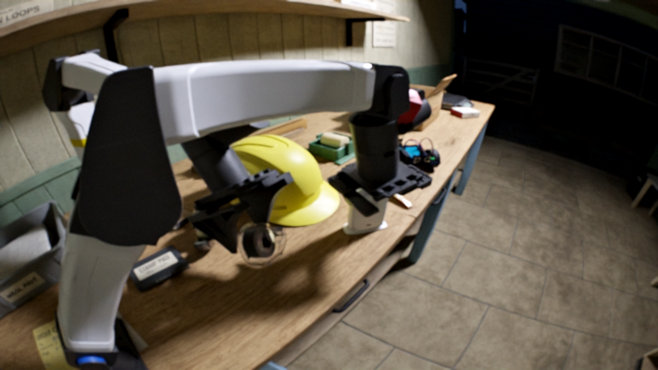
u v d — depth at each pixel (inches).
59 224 14.75
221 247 18.12
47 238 14.63
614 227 49.94
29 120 15.08
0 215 13.95
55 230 17.94
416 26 66.92
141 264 15.31
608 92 93.58
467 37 137.13
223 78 5.72
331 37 43.06
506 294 40.41
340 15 37.87
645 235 42.10
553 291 37.71
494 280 44.35
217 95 5.83
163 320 11.87
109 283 5.77
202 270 15.98
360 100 8.94
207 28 26.09
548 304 35.14
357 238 18.86
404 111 10.68
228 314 12.87
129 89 3.83
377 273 40.23
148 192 5.03
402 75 9.39
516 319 34.29
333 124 41.68
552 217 59.83
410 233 48.59
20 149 15.09
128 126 4.15
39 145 16.85
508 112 149.61
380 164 12.79
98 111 3.60
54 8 11.33
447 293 43.39
